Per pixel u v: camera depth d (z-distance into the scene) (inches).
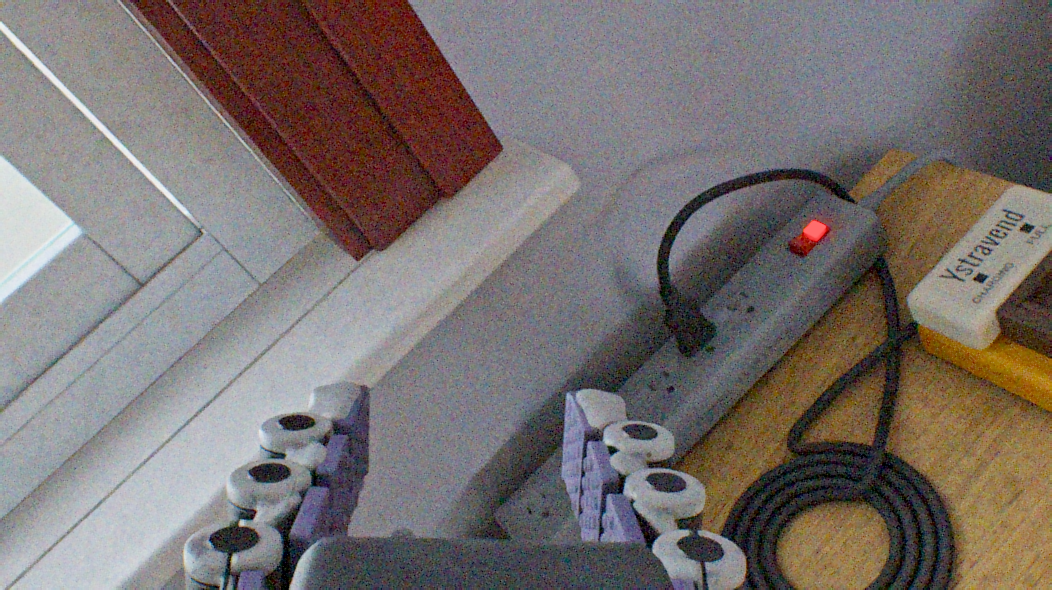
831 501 20.58
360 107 18.83
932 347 21.19
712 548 5.92
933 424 20.61
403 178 19.92
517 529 22.49
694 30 23.25
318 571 2.95
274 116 17.96
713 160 25.21
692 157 24.76
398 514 23.79
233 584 5.43
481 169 20.52
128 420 20.86
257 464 6.85
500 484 25.33
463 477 24.52
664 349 23.80
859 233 23.13
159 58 18.96
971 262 20.31
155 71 19.01
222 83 17.66
